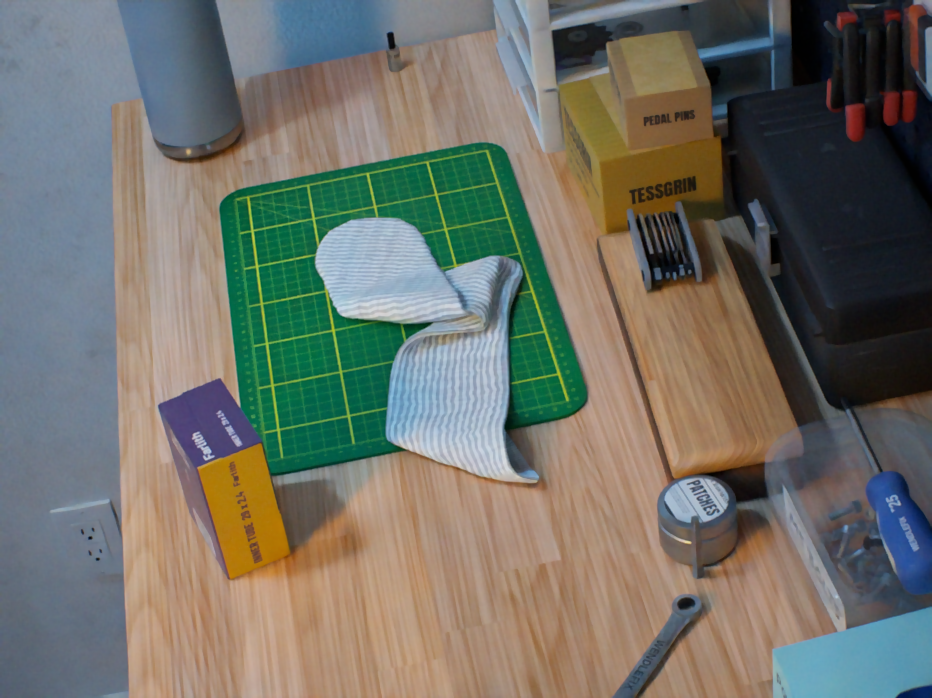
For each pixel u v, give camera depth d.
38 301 1.976
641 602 1.173
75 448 2.104
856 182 1.331
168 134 1.608
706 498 1.187
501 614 1.179
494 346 1.370
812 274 1.259
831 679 1.020
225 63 1.594
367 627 1.184
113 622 2.277
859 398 1.282
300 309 1.442
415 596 1.200
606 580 1.191
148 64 1.565
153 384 1.397
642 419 1.304
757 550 1.195
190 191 1.592
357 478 1.292
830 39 1.525
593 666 1.137
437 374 1.356
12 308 1.976
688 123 1.409
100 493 2.150
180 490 1.303
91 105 1.846
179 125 1.598
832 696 1.010
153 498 1.300
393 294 1.409
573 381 1.339
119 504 2.164
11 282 1.956
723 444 1.212
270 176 1.595
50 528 2.170
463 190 1.539
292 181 1.580
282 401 1.360
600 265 1.440
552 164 1.558
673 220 1.374
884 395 1.283
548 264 1.453
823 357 1.270
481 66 1.693
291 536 1.255
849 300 1.230
